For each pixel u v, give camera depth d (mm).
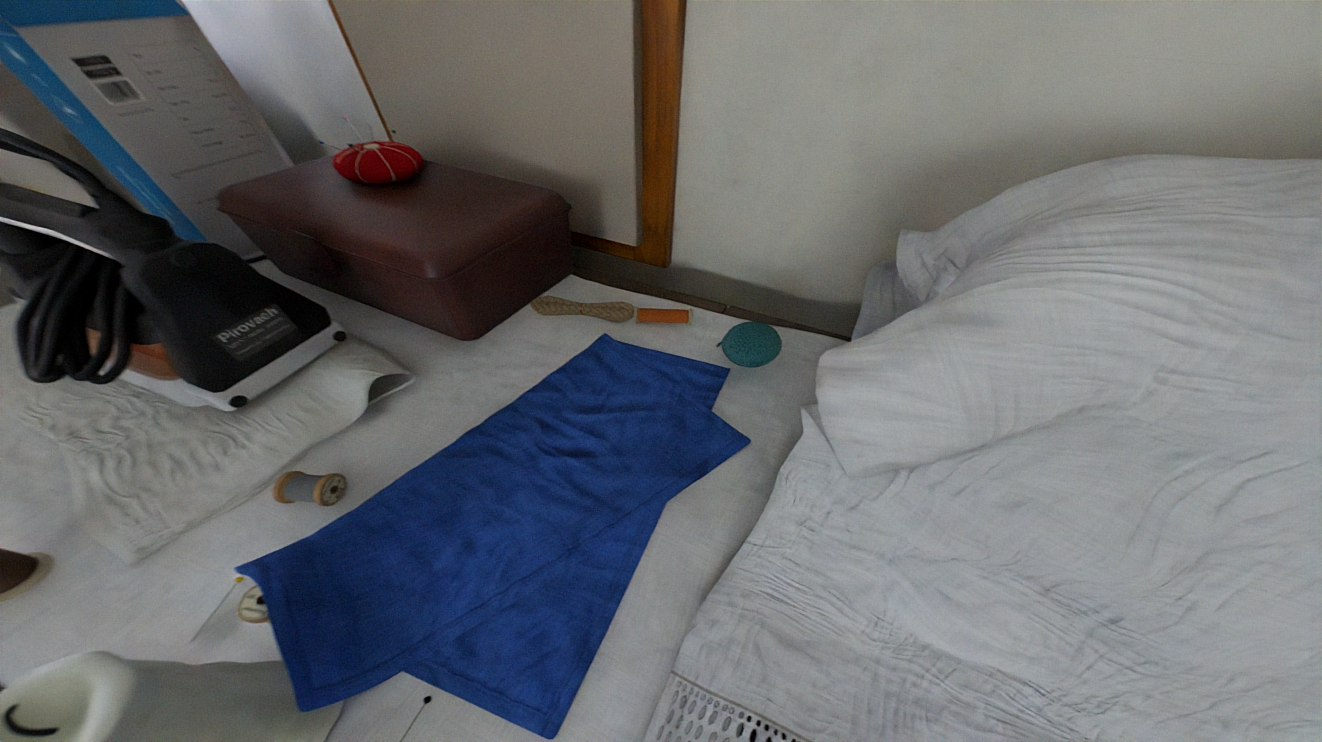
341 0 474
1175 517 144
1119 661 182
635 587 267
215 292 306
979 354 127
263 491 307
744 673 228
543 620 252
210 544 281
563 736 216
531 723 219
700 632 242
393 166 420
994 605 201
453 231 373
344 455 331
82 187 500
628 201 512
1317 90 276
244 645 241
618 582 268
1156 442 140
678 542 288
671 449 338
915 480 200
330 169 464
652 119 446
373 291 424
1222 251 113
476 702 224
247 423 347
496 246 387
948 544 193
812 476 228
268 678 193
